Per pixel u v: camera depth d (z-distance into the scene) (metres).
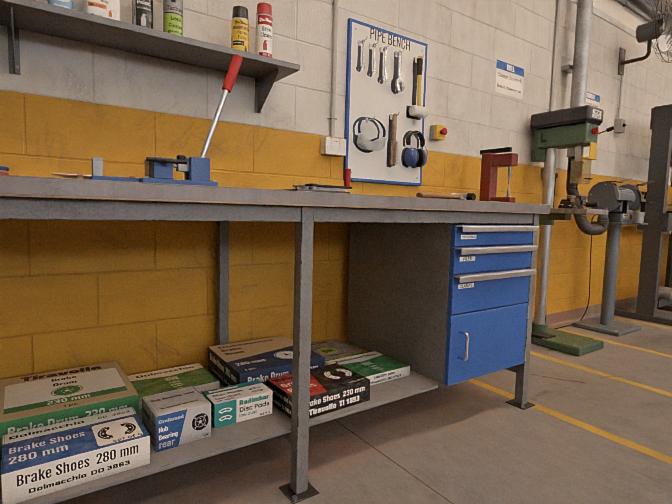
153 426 1.201
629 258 4.133
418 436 1.691
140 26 1.418
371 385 1.683
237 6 1.681
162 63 1.668
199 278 1.820
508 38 2.833
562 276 3.469
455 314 1.679
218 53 1.590
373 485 1.382
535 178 3.141
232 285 1.905
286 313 2.070
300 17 1.980
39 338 1.519
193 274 1.804
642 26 3.528
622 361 2.642
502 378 2.314
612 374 2.418
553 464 1.527
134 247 1.668
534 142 3.011
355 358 1.864
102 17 1.356
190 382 1.562
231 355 1.678
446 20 2.503
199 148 1.774
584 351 2.734
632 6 3.744
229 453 1.538
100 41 1.505
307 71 2.024
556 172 3.291
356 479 1.410
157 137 1.681
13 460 1.003
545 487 1.396
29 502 0.976
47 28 1.405
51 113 1.484
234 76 1.179
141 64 1.627
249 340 1.973
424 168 2.504
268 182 1.960
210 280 1.847
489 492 1.363
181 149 1.735
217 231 1.802
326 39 2.066
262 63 1.687
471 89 2.673
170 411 1.209
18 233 1.460
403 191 2.427
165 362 1.770
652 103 4.129
